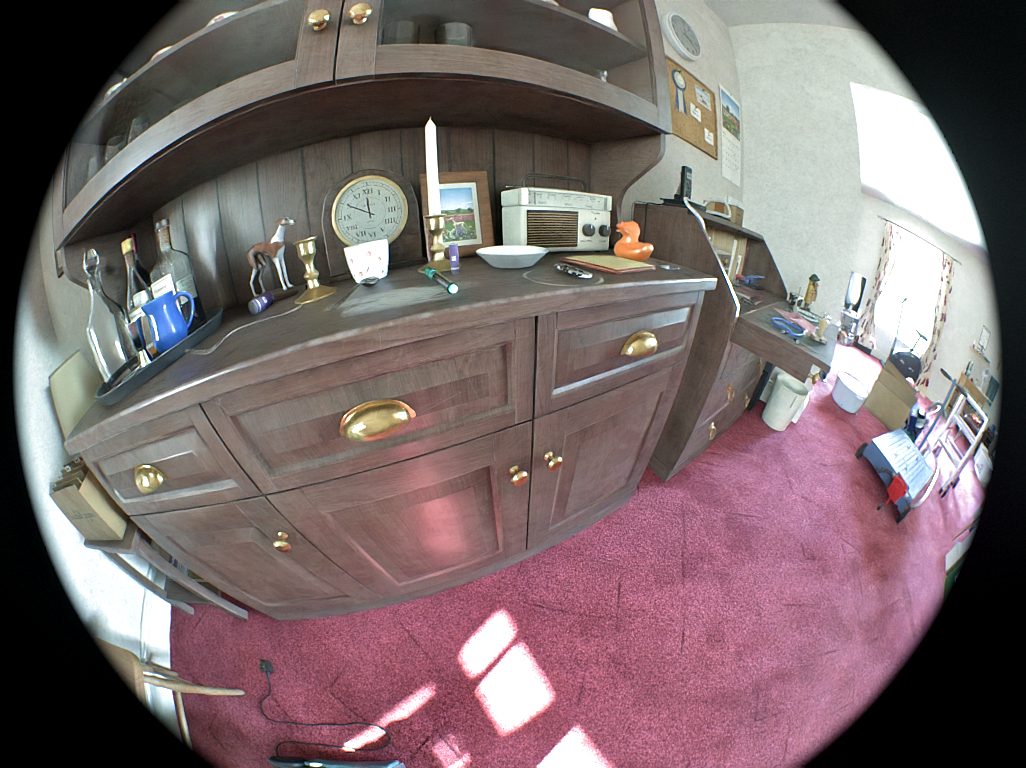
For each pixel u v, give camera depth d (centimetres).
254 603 38.3
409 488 40.9
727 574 60.6
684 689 31.7
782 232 98.9
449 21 25.3
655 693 33.7
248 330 28.6
